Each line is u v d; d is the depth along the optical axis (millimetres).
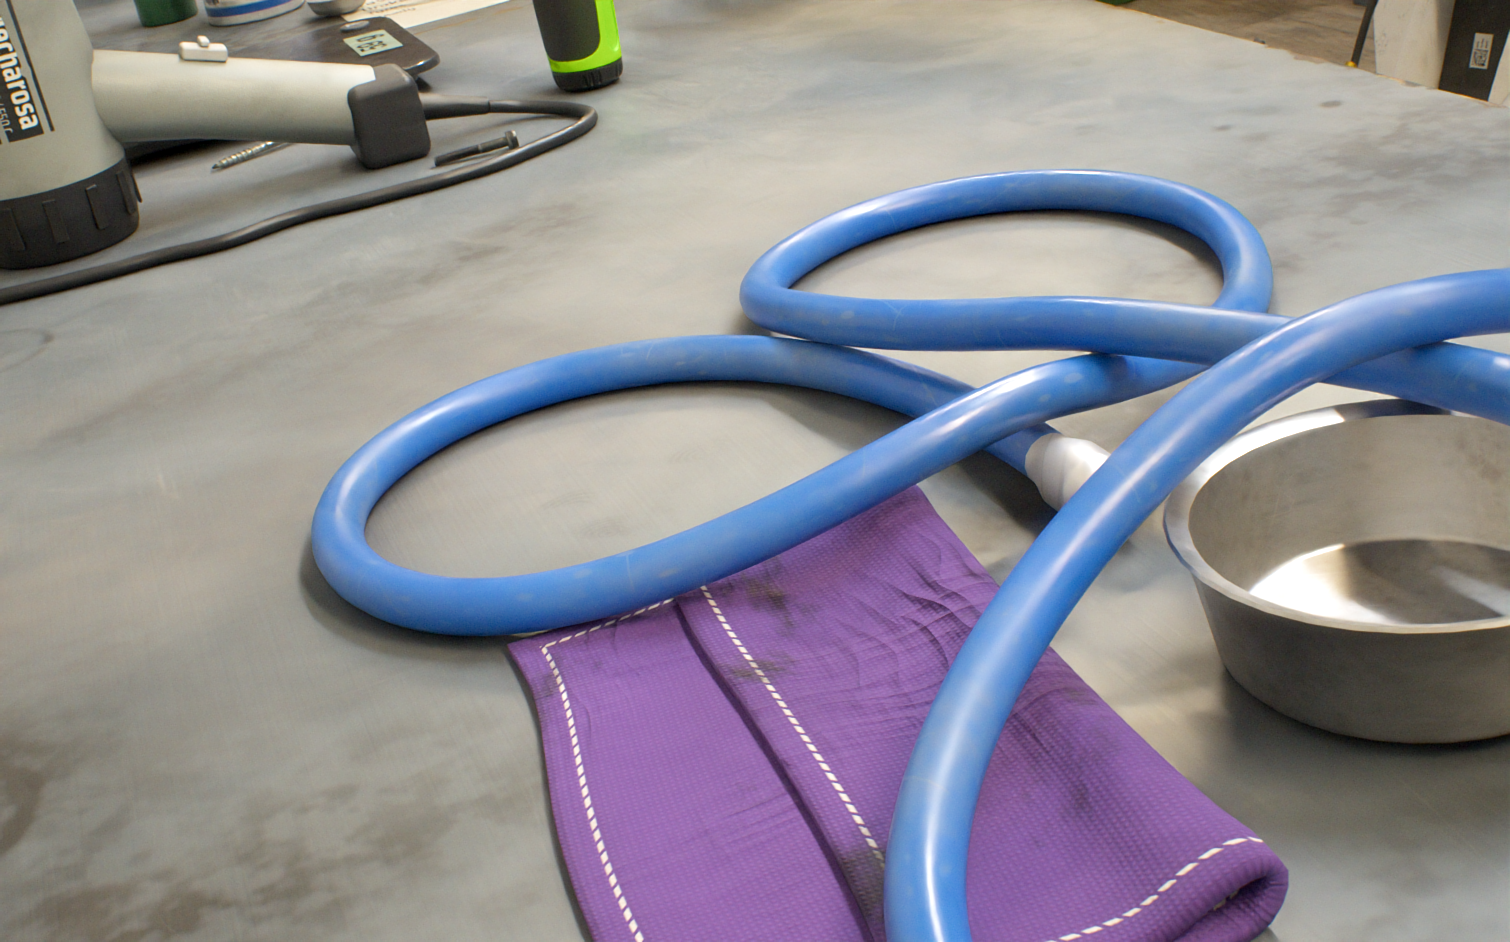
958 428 462
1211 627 393
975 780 348
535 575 461
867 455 459
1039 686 390
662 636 454
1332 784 362
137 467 613
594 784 401
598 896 366
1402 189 640
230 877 398
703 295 666
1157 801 348
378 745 435
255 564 533
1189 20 4582
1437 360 408
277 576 523
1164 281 603
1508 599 403
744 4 1087
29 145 820
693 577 453
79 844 420
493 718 437
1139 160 715
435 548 522
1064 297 492
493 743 427
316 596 508
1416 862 339
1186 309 464
